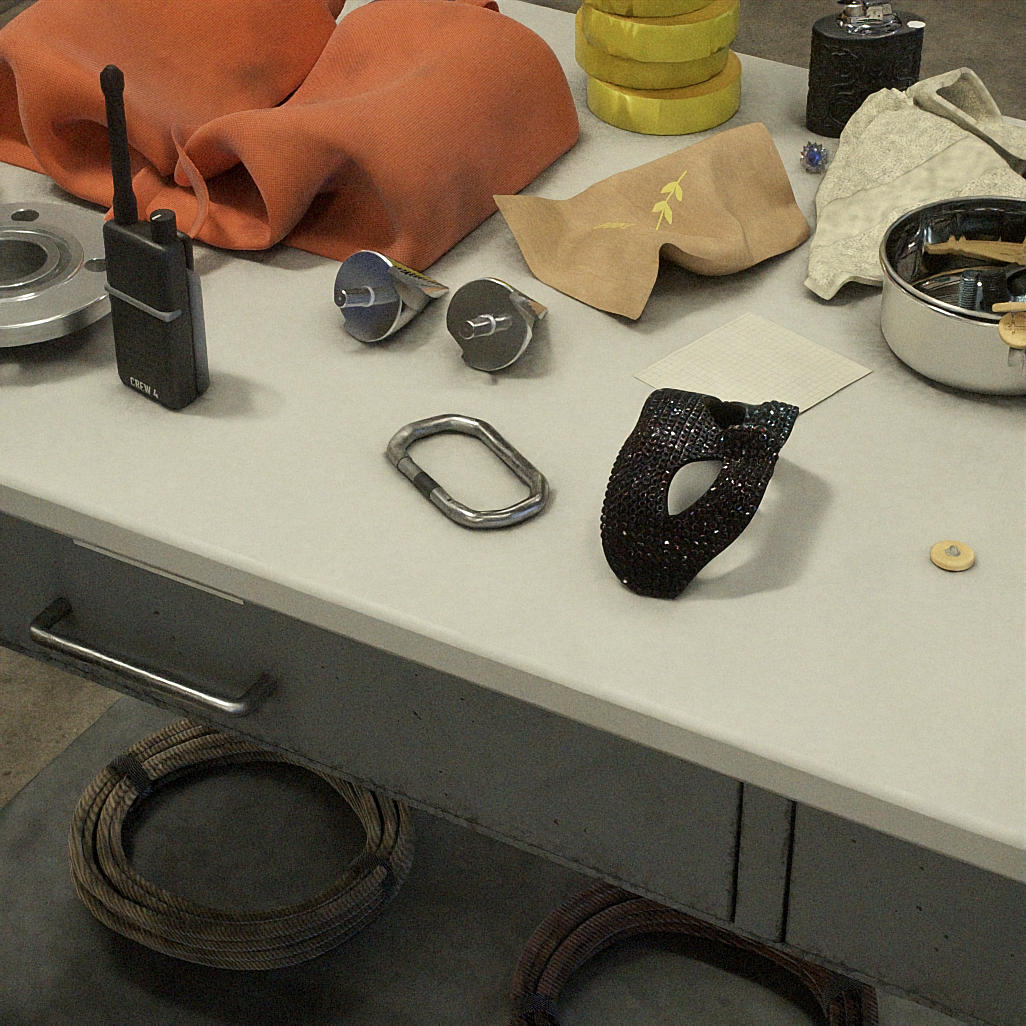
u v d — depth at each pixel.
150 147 1.809
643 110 1.915
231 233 1.780
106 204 1.819
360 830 2.300
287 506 1.535
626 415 1.615
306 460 1.575
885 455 1.578
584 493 1.546
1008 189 1.775
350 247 1.780
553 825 1.532
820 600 1.459
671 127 1.920
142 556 1.533
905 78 1.902
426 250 1.748
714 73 1.935
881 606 1.455
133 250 1.566
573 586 1.470
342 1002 2.130
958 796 1.324
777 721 1.373
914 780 1.334
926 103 1.843
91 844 2.244
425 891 2.236
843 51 1.878
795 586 1.470
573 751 1.490
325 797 2.336
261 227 1.779
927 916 1.415
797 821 1.428
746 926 1.493
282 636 1.569
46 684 2.845
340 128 1.720
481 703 1.509
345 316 1.690
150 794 2.340
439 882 2.246
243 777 2.358
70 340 1.689
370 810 2.269
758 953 2.167
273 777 2.358
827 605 1.455
